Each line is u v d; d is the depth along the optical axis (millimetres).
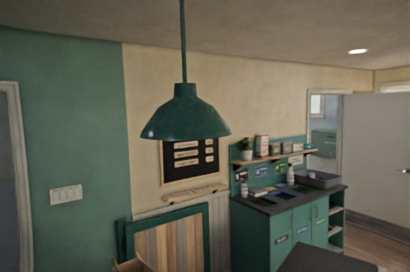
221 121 689
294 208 2646
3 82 1721
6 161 2724
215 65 2676
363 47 2623
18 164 1797
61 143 1939
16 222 2812
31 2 1337
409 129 3468
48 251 1946
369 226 3962
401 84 4281
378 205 3837
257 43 2284
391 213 3717
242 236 2789
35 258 1906
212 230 2807
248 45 2348
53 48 1871
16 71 1765
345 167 4178
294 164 3504
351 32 2033
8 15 1536
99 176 2106
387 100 3636
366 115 3866
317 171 3451
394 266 3179
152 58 2287
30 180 1849
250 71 2959
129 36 1963
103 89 2077
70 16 1520
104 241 2167
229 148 2845
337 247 3337
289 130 3428
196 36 1995
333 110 5224
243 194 2856
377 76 4549
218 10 1467
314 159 5650
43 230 1916
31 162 1844
